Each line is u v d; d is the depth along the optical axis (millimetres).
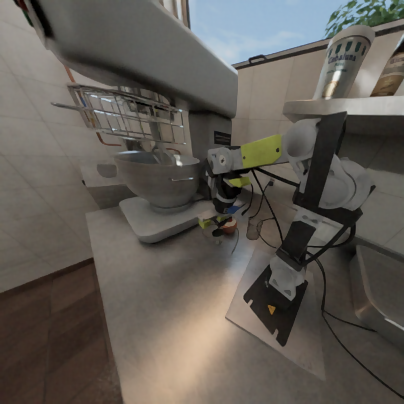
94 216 471
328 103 260
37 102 634
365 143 387
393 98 207
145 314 249
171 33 262
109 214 494
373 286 395
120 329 226
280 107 502
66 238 910
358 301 308
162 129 1095
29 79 598
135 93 291
